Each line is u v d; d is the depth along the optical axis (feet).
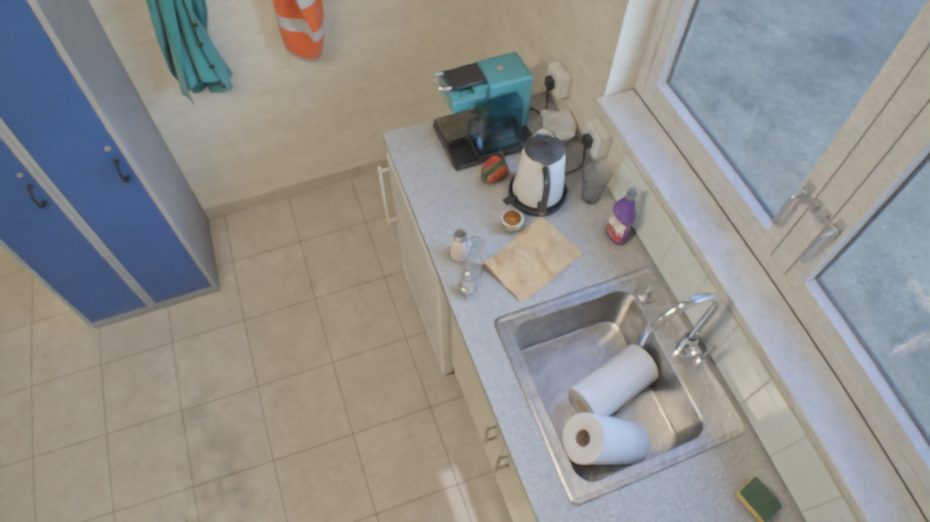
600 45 5.594
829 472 4.157
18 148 5.674
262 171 9.299
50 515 7.184
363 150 9.745
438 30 8.309
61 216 6.609
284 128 8.758
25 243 6.710
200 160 8.647
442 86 6.114
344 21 7.648
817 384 4.262
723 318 4.961
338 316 8.798
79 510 7.239
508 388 5.154
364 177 10.182
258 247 9.410
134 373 8.257
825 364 4.347
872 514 3.764
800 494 4.547
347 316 8.801
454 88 5.887
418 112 9.490
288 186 9.761
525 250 5.892
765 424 4.779
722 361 5.159
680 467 4.807
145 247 7.567
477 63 6.148
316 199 9.923
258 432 7.868
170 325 8.667
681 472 4.785
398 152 6.544
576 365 5.867
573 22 5.955
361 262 9.292
